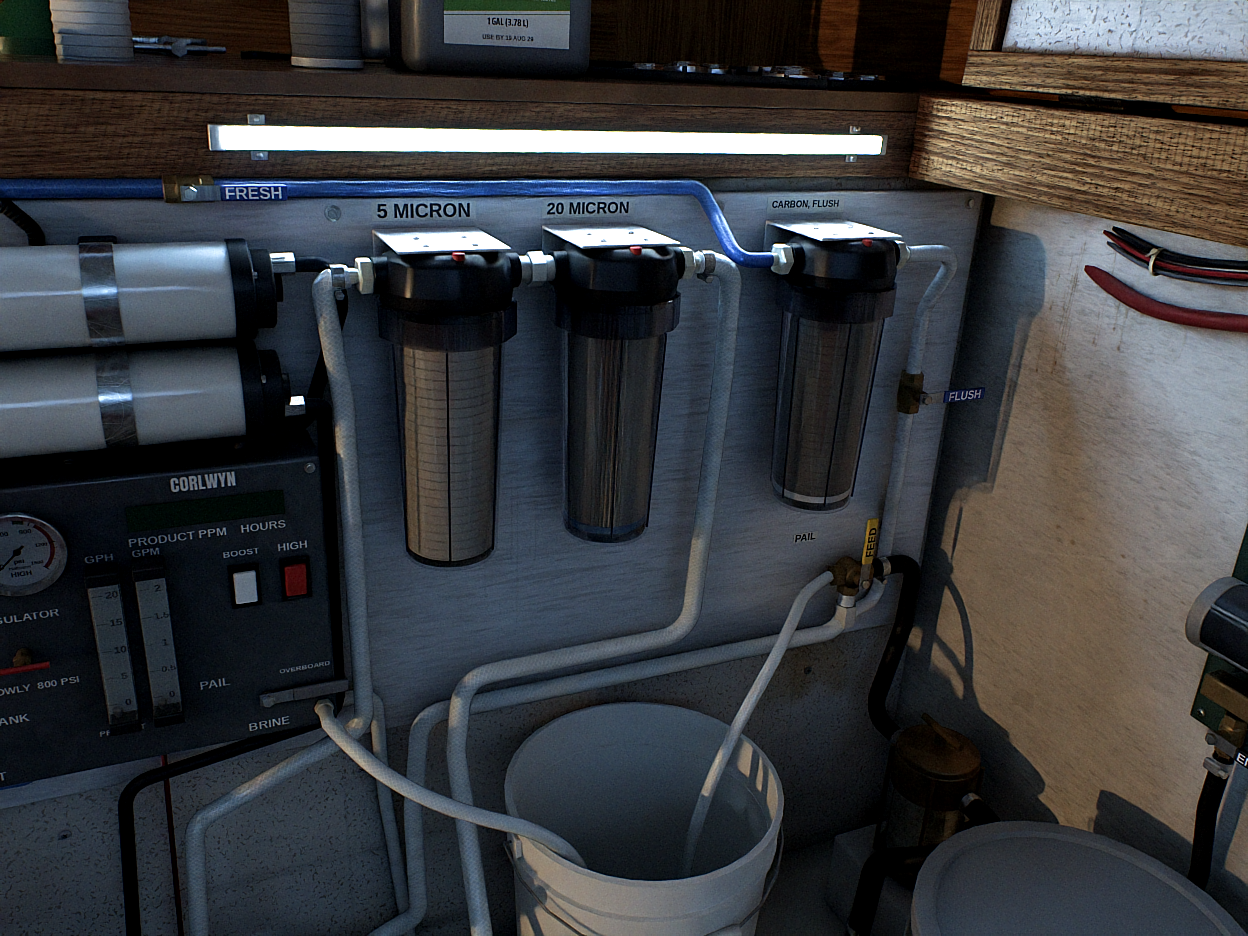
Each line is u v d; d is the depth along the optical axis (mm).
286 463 943
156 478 901
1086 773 1229
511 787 1132
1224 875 1074
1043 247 1200
